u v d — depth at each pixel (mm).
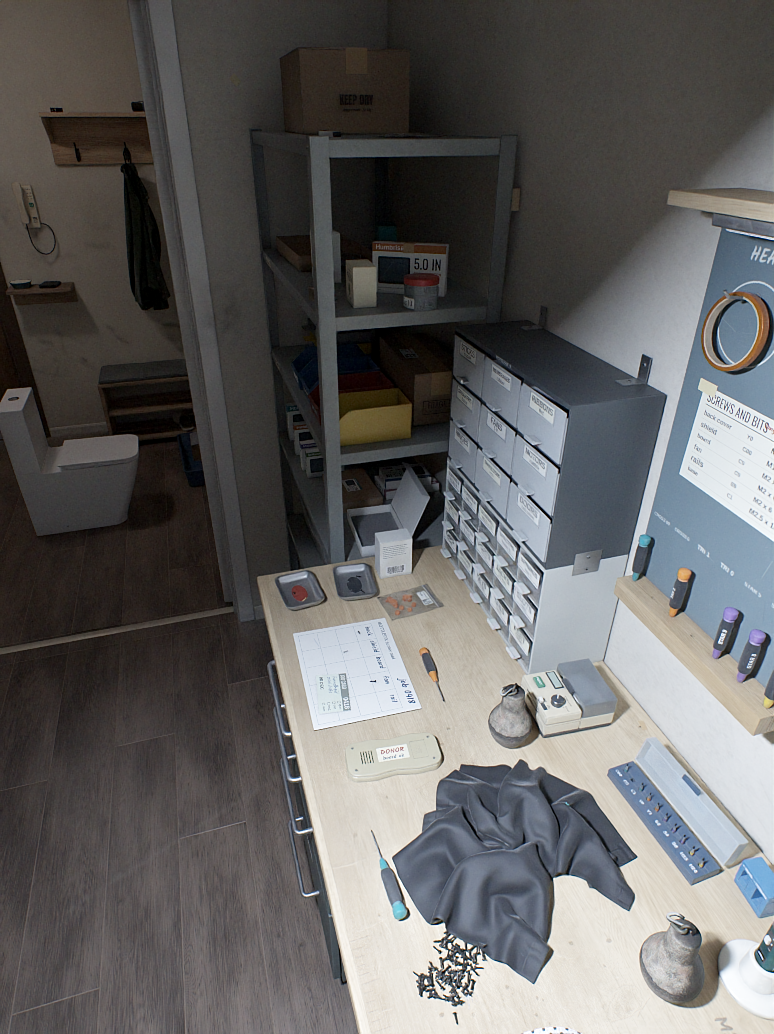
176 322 4150
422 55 1628
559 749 1066
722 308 804
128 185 3573
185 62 1735
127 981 1580
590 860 890
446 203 1625
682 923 729
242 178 1909
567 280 1171
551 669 1209
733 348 815
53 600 2827
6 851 1859
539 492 1051
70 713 2290
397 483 1879
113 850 1862
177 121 1783
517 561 1241
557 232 1179
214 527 2604
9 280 3772
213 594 2863
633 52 928
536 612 1231
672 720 1074
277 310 2127
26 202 3589
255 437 2326
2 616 2736
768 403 778
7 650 2557
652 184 932
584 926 833
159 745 2174
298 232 2026
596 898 863
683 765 1040
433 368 1552
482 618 1345
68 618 2725
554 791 997
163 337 4173
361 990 772
